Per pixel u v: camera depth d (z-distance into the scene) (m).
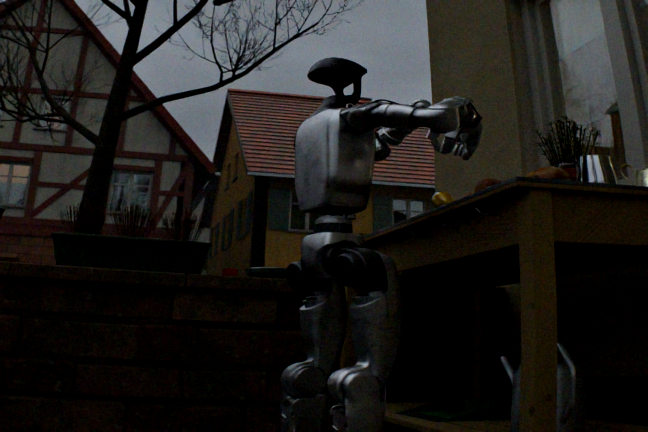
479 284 2.429
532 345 1.291
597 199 1.425
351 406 1.433
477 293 2.509
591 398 2.000
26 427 2.240
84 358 2.356
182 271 2.514
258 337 2.456
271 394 2.384
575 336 2.150
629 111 2.151
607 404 1.919
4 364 2.300
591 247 1.944
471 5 3.213
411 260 1.952
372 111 1.633
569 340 2.177
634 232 1.412
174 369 2.384
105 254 2.491
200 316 2.447
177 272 2.510
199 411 2.334
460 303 2.600
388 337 1.508
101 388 2.316
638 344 1.849
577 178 1.560
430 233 1.856
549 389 1.260
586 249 1.966
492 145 2.891
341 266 1.571
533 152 2.673
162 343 2.394
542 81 2.733
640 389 1.796
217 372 2.398
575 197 1.418
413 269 1.971
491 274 2.072
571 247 2.040
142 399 2.336
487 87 2.989
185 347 2.402
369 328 1.504
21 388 2.281
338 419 1.450
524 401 1.277
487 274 2.054
